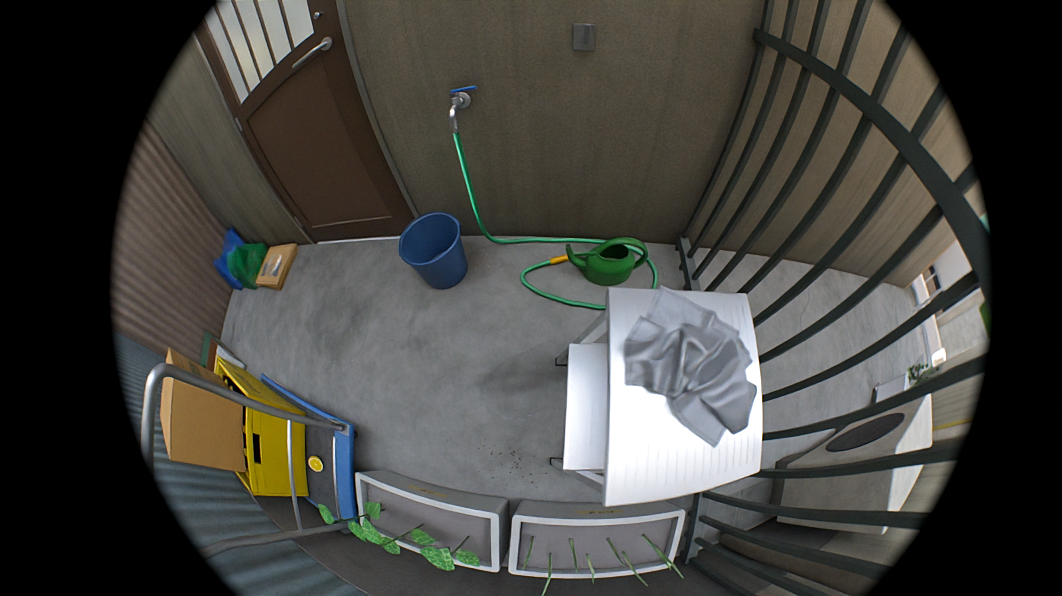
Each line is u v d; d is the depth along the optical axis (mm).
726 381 356
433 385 858
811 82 290
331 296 1021
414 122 646
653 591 316
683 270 997
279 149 569
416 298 1014
